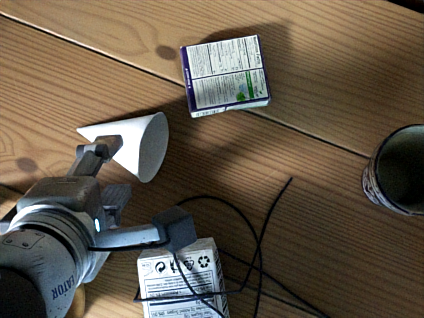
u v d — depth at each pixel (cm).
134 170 63.1
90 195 47.2
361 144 67.1
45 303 40.5
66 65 69.2
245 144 67.4
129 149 62.7
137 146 61.9
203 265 55.5
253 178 66.9
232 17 69.4
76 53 69.3
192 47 66.1
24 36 69.8
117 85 68.7
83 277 45.3
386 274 65.1
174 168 67.3
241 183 66.8
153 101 68.3
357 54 68.5
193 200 66.7
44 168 67.6
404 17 68.9
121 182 67.2
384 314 64.6
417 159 61.4
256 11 69.4
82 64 69.1
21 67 69.3
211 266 55.6
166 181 67.1
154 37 69.3
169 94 68.4
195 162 67.3
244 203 66.5
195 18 69.5
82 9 70.0
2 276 36.8
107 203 57.1
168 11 69.7
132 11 69.8
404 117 67.4
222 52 65.9
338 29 68.9
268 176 66.9
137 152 61.8
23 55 69.5
